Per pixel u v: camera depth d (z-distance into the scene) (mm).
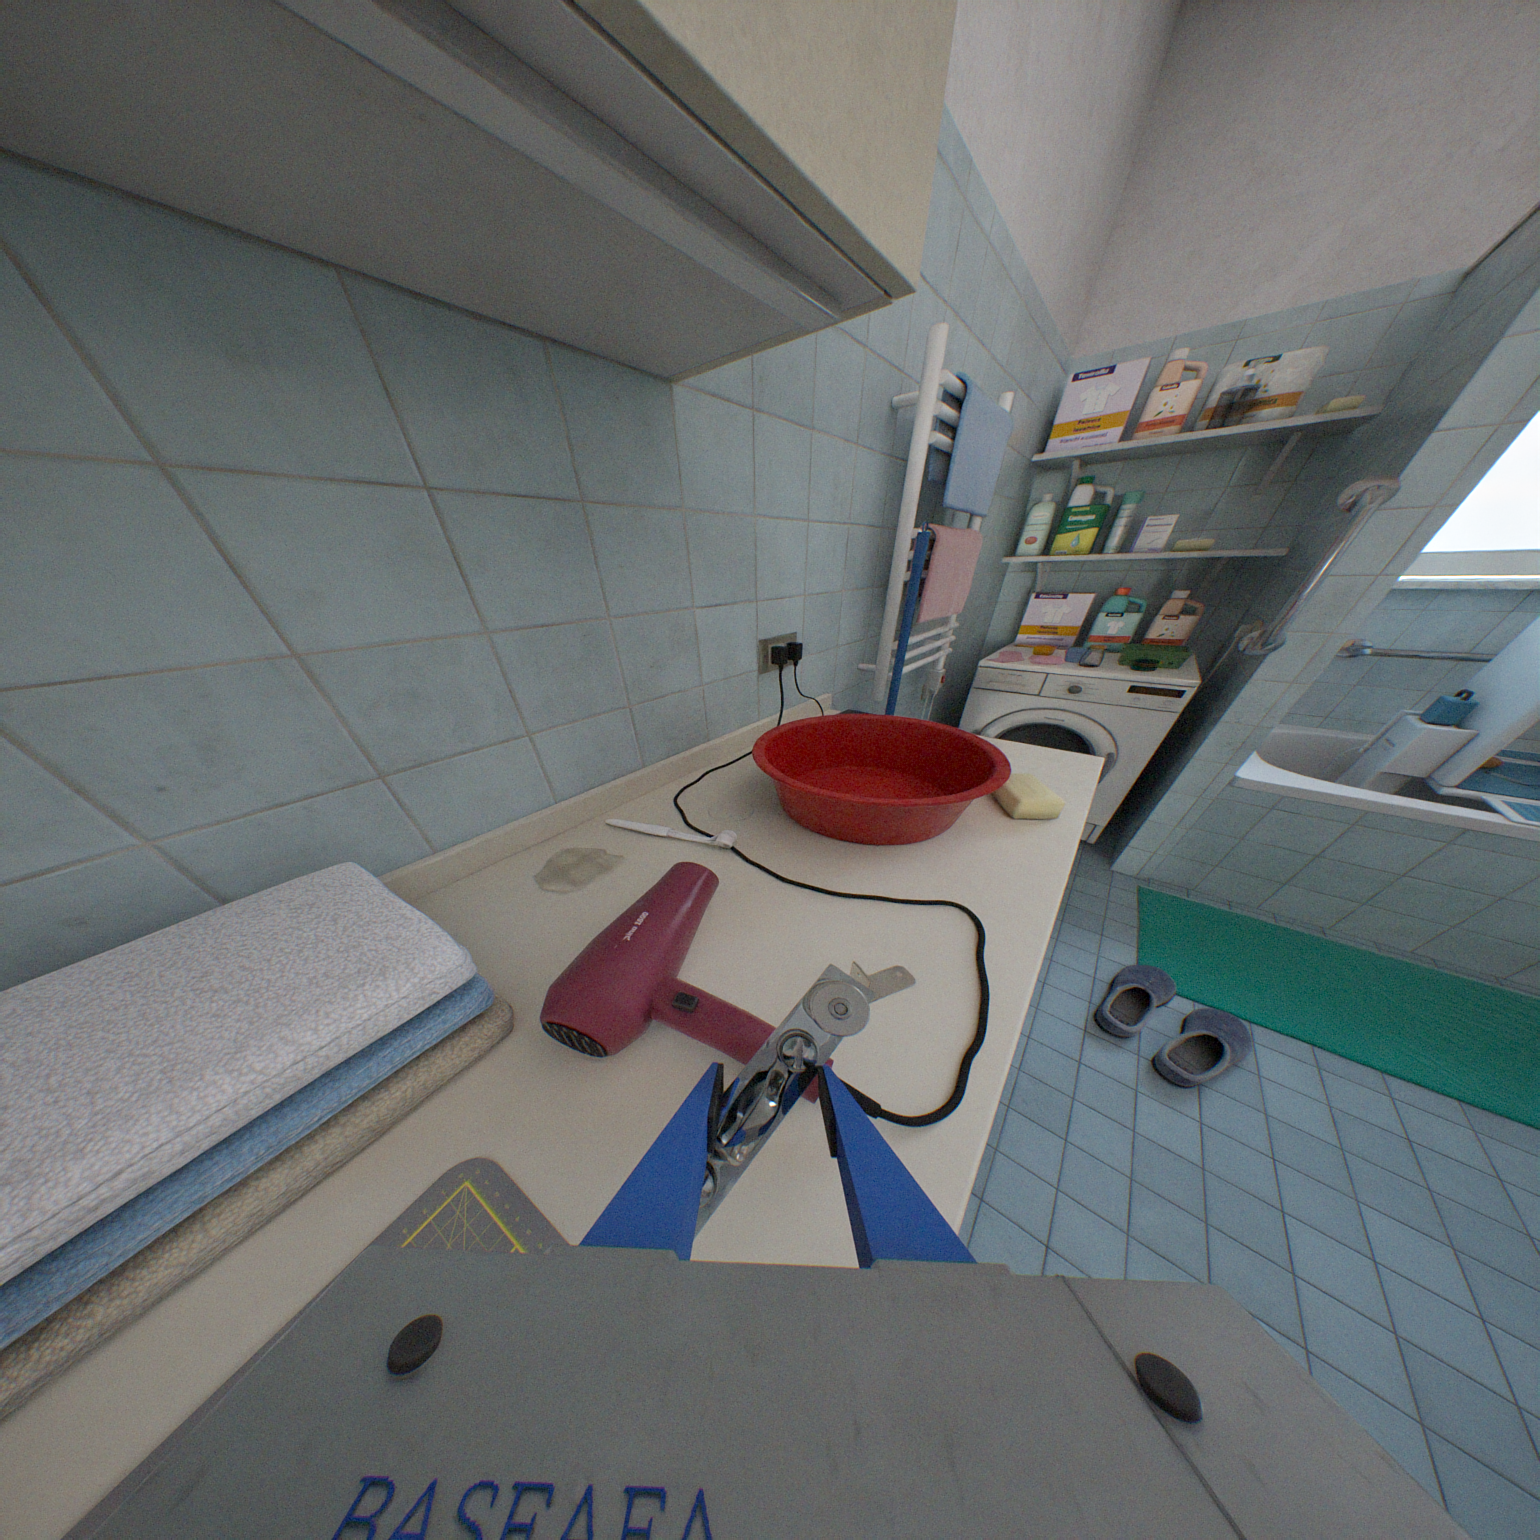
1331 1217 746
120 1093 206
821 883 489
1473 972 1164
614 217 260
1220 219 1195
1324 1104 897
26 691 268
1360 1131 854
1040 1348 60
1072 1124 878
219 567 305
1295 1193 775
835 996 164
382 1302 66
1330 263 1138
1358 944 1256
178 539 288
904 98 265
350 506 341
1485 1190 771
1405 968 1175
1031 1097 924
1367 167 1052
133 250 241
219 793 348
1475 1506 518
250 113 196
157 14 161
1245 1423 52
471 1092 302
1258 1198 770
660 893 395
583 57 178
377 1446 51
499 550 428
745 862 528
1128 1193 781
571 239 276
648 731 670
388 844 455
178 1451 50
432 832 484
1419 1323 642
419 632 405
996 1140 857
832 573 882
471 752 483
